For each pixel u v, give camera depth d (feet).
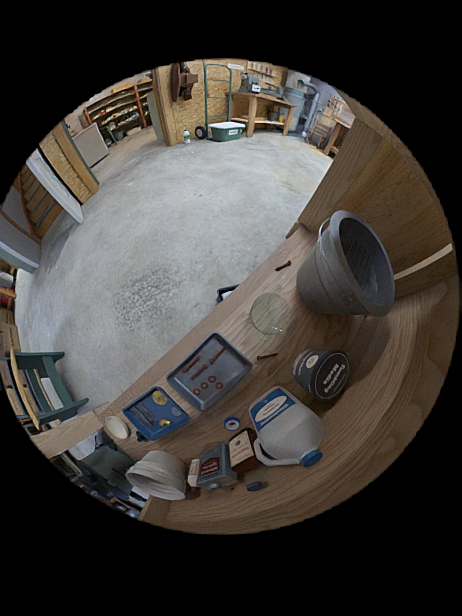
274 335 1.419
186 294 2.004
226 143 3.167
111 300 1.966
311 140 4.111
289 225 2.304
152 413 1.186
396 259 0.928
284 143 3.487
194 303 1.978
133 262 2.108
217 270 2.084
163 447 1.071
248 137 3.414
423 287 0.457
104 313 1.917
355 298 0.687
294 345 1.396
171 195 2.446
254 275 1.554
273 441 0.618
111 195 2.567
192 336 1.409
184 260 2.114
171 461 0.899
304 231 1.714
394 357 0.615
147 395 1.228
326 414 0.918
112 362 1.752
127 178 2.724
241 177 2.604
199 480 0.585
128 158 3.155
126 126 3.857
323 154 3.655
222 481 0.552
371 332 1.176
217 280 2.052
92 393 1.577
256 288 1.523
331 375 0.904
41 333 1.715
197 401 1.229
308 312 1.473
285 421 0.718
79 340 1.788
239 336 1.416
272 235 2.239
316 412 1.055
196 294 2.005
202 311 1.957
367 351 1.057
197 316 1.941
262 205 2.395
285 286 1.533
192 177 2.593
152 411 1.193
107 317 1.905
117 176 2.816
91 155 2.751
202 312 1.954
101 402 1.555
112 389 1.644
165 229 2.243
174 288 2.020
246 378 1.323
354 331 1.419
